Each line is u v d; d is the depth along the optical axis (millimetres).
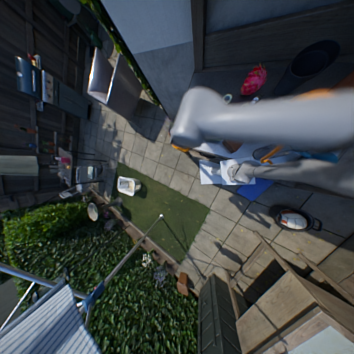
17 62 1564
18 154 2233
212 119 98
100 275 1437
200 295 1446
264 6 311
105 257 1674
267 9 314
